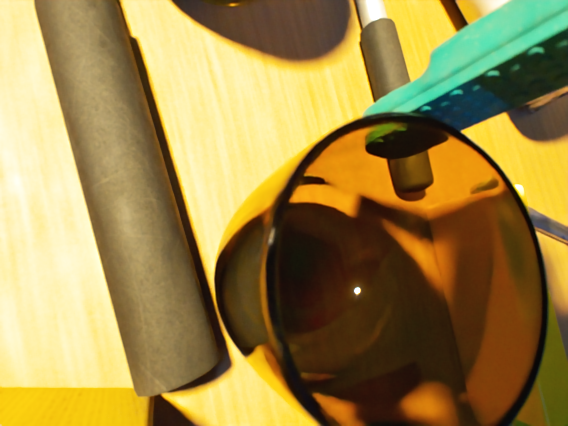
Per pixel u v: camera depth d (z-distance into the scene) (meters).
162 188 0.117
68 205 0.128
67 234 0.127
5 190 0.122
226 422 0.133
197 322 0.111
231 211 0.149
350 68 0.187
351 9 0.195
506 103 0.084
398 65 0.174
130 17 0.150
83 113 0.110
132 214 0.108
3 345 0.114
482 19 0.076
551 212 0.222
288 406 0.143
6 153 0.125
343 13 0.192
